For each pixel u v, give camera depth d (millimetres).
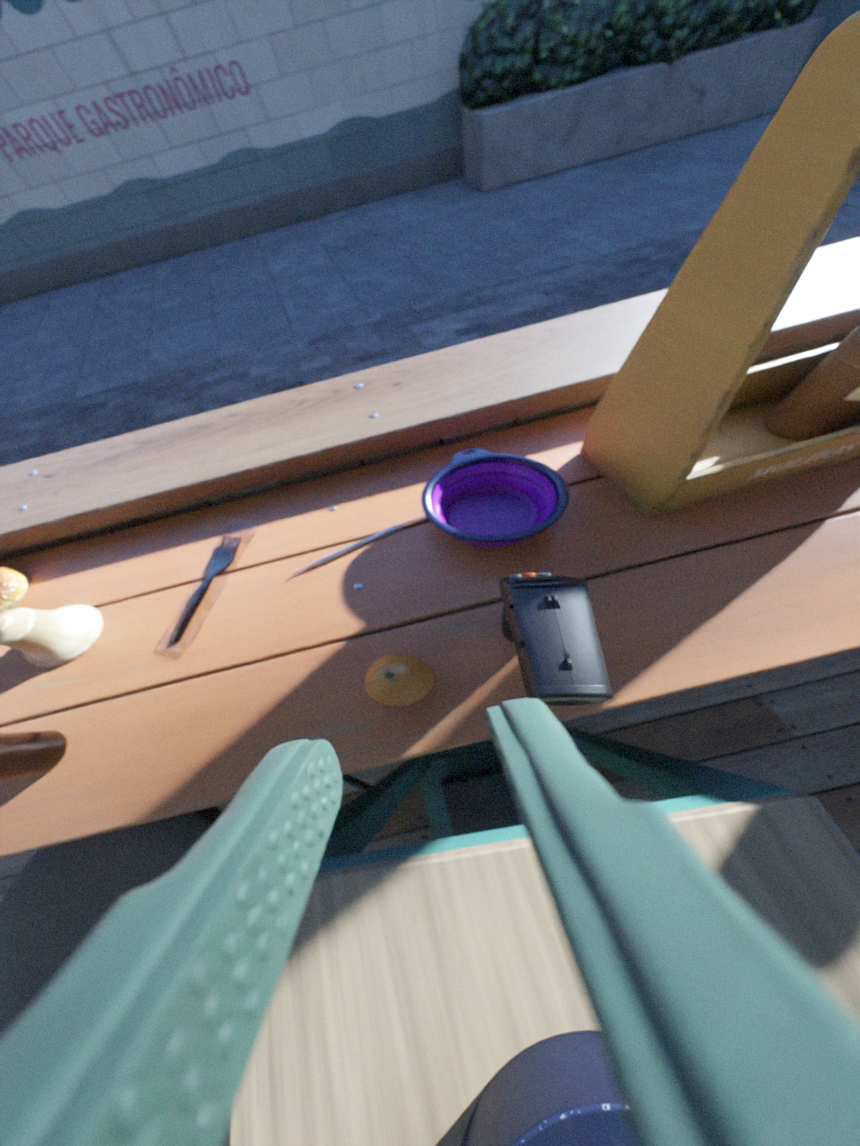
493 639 325
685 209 2589
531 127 2988
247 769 300
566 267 2426
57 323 3239
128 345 2806
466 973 231
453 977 231
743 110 3188
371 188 3525
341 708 314
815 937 217
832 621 292
